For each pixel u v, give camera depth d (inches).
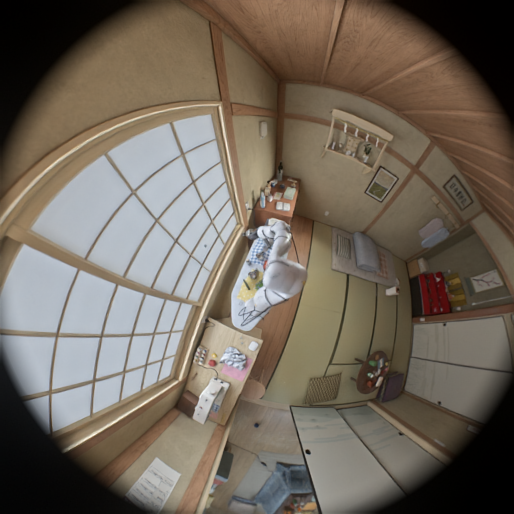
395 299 54.80
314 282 69.34
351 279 68.24
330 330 54.07
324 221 89.56
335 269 70.83
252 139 27.52
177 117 6.87
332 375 38.17
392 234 60.48
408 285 57.50
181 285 23.43
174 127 7.82
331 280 69.16
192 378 22.44
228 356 27.78
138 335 10.99
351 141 29.62
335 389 31.02
